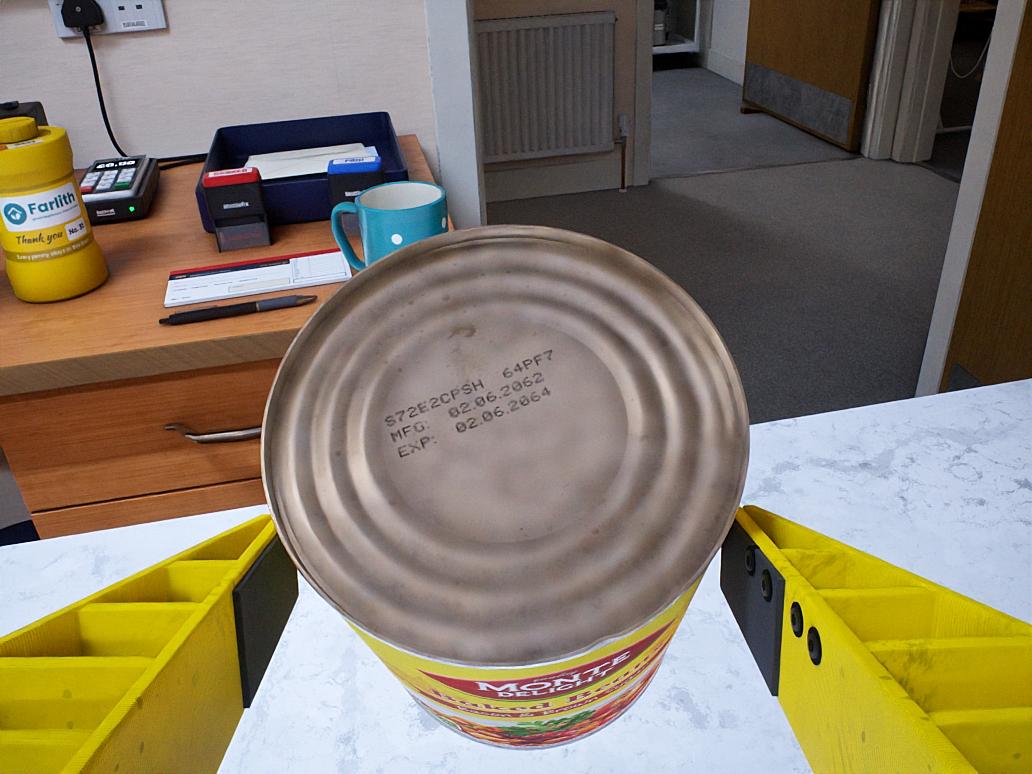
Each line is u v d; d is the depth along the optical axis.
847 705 0.094
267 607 0.127
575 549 0.127
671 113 4.434
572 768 0.471
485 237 0.156
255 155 1.223
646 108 3.322
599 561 0.126
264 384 0.841
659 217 3.158
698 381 0.140
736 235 2.980
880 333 2.340
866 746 0.089
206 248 0.953
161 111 1.253
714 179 3.503
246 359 0.780
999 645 0.094
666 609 0.121
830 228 3.003
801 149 3.813
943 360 1.869
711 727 0.489
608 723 0.206
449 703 0.158
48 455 0.829
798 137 3.976
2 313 0.830
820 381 2.141
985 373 1.677
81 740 0.078
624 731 0.490
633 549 0.127
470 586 0.125
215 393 0.835
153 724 0.088
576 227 3.105
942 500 0.650
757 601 0.125
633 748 0.480
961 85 4.743
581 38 3.082
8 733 0.079
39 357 0.748
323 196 0.994
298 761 0.481
